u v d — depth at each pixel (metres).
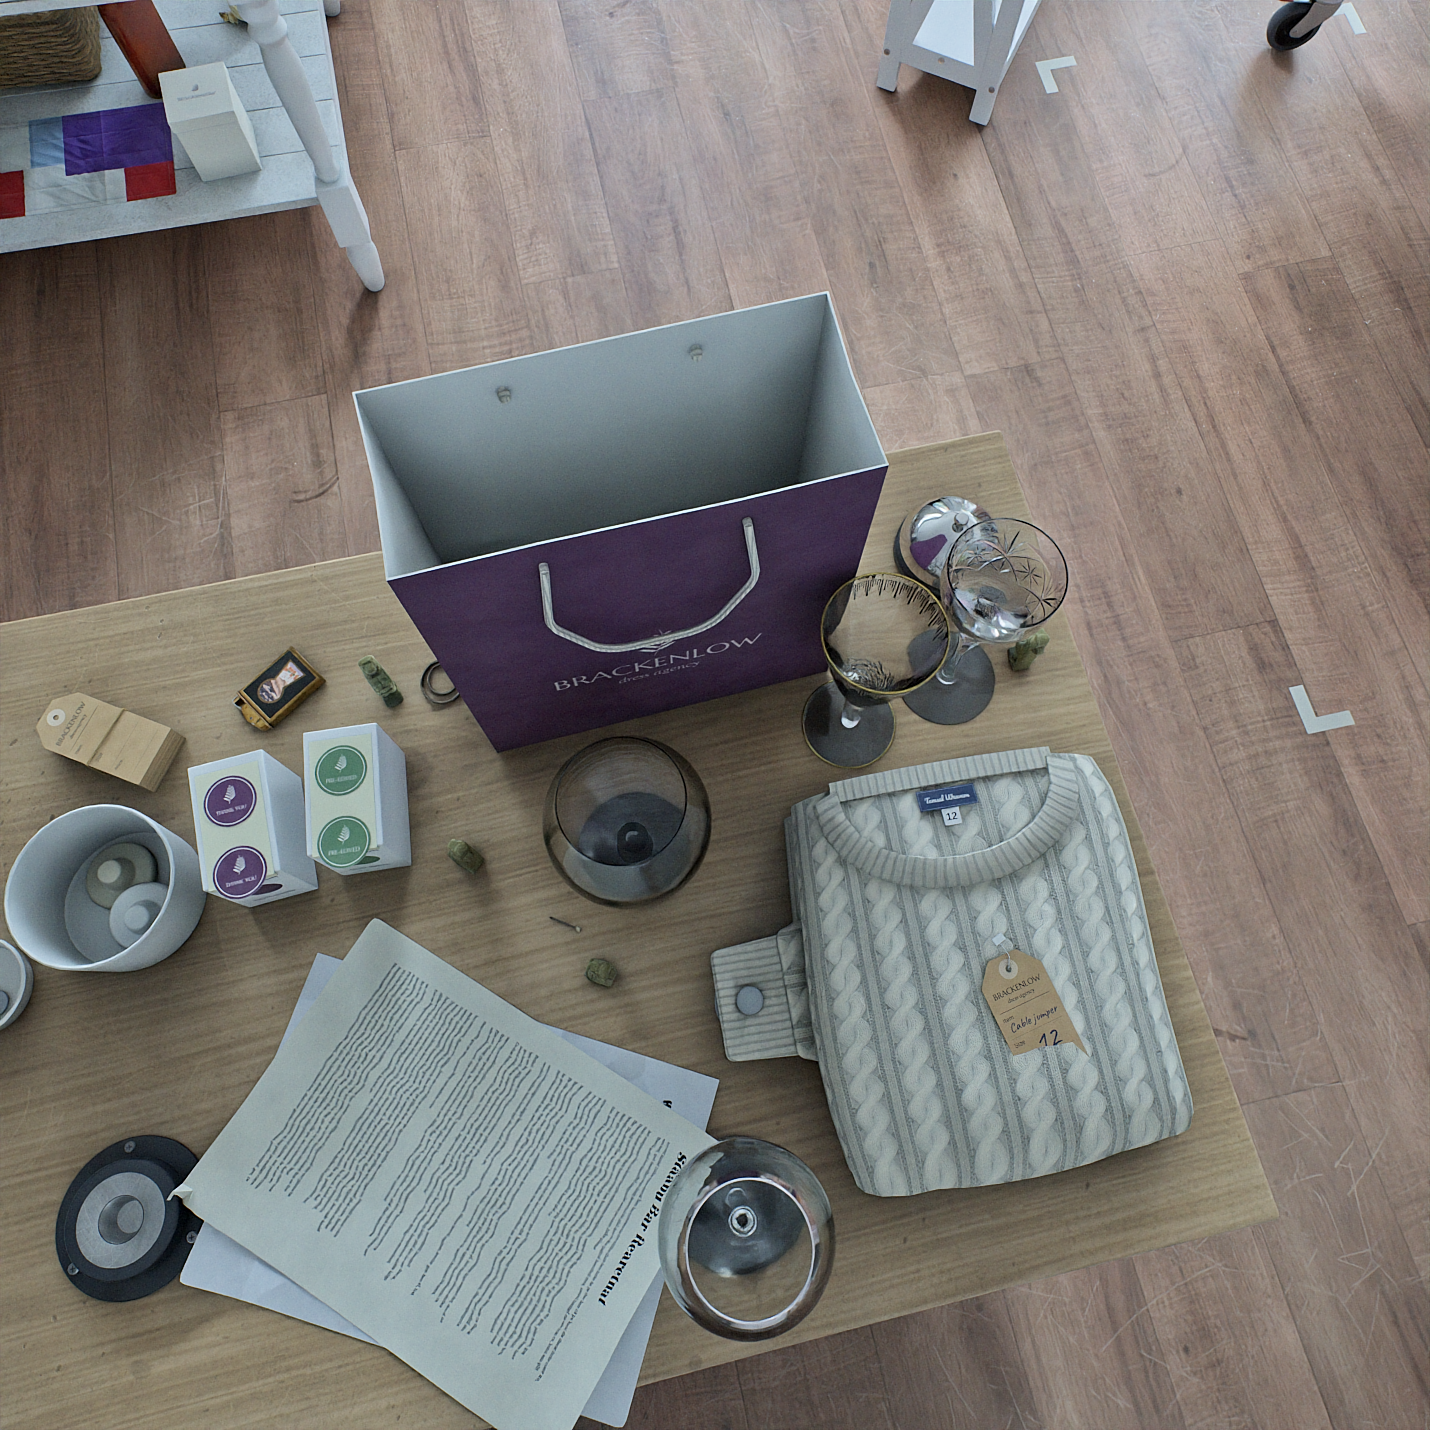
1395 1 2.314
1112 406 1.998
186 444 1.946
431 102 2.201
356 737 0.743
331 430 1.959
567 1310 0.700
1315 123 2.212
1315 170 2.175
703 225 2.115
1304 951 1.691
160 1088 0.741
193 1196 0.708
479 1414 0.683
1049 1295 1.535
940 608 0.666
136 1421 0.681
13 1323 0.697
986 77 2.108
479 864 0.787
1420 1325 1.533
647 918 0.781
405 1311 0.699
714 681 0.797
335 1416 0.683
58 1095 0.739
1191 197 2.151
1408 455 1.973
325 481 1.926
